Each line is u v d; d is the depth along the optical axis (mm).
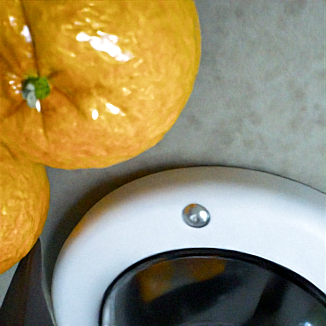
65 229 216
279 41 154
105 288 205
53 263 229
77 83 117
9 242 167
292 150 174
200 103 171
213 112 172
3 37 110
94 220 189
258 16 151
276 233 173
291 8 148
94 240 192
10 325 175
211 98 169
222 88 166
